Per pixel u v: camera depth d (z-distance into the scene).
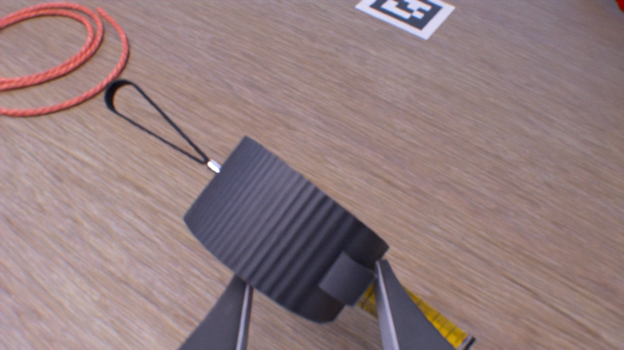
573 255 0.338
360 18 0.493
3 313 0.265
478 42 0.493
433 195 0.358
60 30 0.433
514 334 0.295
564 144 0.411
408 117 0.408
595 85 0.474
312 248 0.158
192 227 0.165
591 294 0.319
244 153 0.168
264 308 0.290
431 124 0.406
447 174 0.373
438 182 0.367
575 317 0.307
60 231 0.304
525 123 0.422
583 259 0.337
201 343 0.145
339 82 0.426
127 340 0.267
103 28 0.436
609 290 0.322
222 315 0.157
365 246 0.168
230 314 0.158
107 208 0.320
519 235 0.344
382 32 0.482
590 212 0.366
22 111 0.358
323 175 0.358
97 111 0.374
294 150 0.370
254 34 0.456
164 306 0.283
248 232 0.156
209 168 0.212
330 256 0.161
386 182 0.361
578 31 0.538
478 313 0.302
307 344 0.279
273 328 0.282
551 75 0.473
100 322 0.271
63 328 0.266
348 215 0.159
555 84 0.465
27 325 0.263
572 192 0.377
